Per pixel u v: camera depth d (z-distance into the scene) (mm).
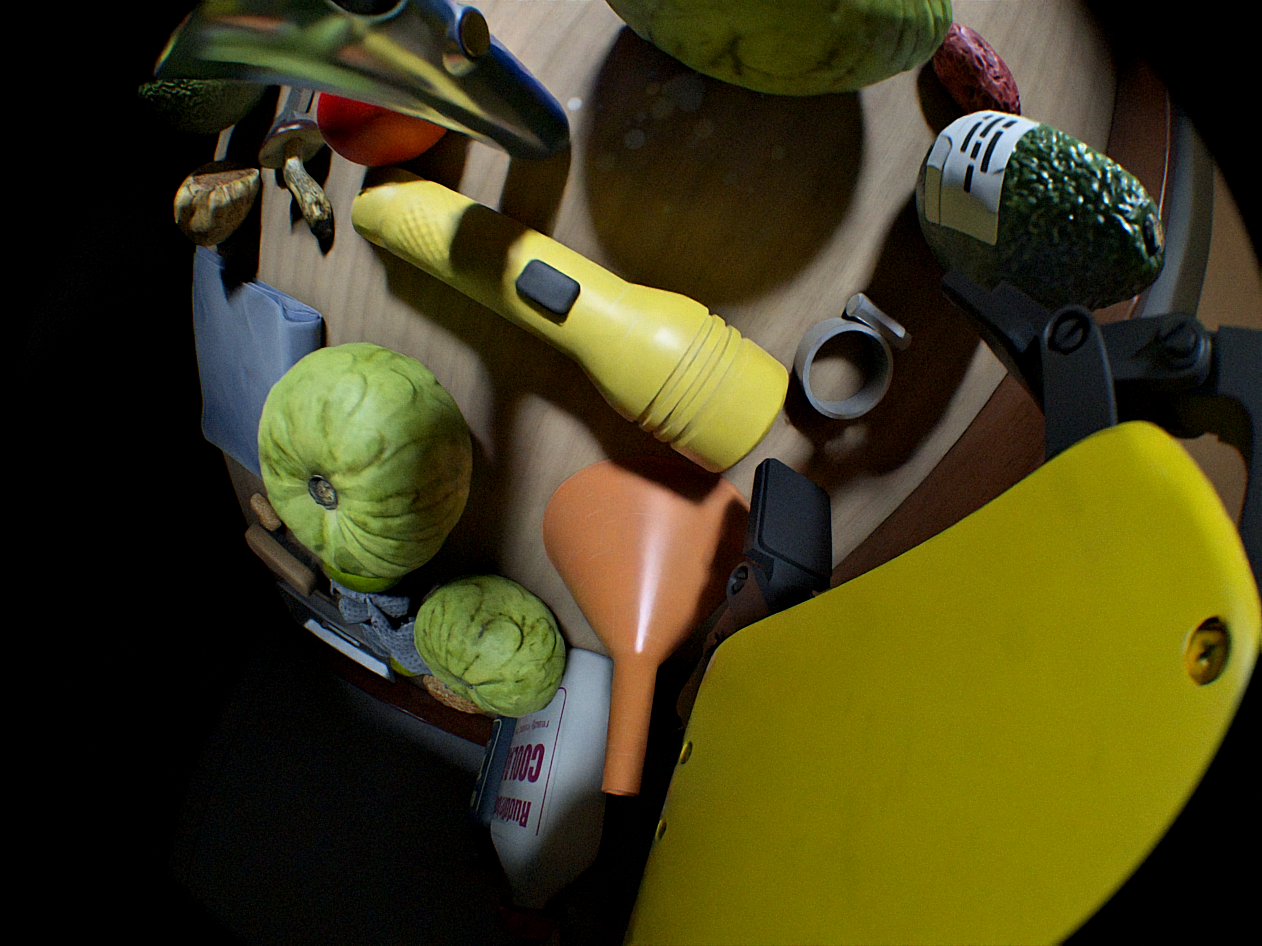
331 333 137
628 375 99
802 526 108
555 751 184
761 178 99
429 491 108
